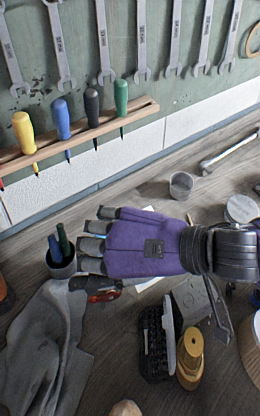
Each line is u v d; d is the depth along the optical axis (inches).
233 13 32.55
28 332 29.49
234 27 33.78
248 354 28.61
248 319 29.27
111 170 38.42
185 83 35.26
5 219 32.20
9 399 27.56
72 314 31.00
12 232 33.86
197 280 30.40
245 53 39.27
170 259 24.40
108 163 37.30
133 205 40.36
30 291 32.41
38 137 26.58
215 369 29.08
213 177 44.64
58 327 30.29
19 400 26.93
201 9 30.33
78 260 27.00
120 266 24.61
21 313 31.02
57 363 27.38
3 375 28.70
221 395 28.26
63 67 23.92
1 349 29.69
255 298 31.56
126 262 24.68
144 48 27.75
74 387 27.89
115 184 39.45
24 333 29.58
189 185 42.70
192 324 30.42
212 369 29.05
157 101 34.02
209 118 45.87
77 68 25.50
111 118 29.38
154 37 28.65
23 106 24.48
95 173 36.86
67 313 29.86
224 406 27.97
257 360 27.71
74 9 22.62
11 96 23.42
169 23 28.82
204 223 39.02
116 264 24.68
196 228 24.72
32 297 31.73
